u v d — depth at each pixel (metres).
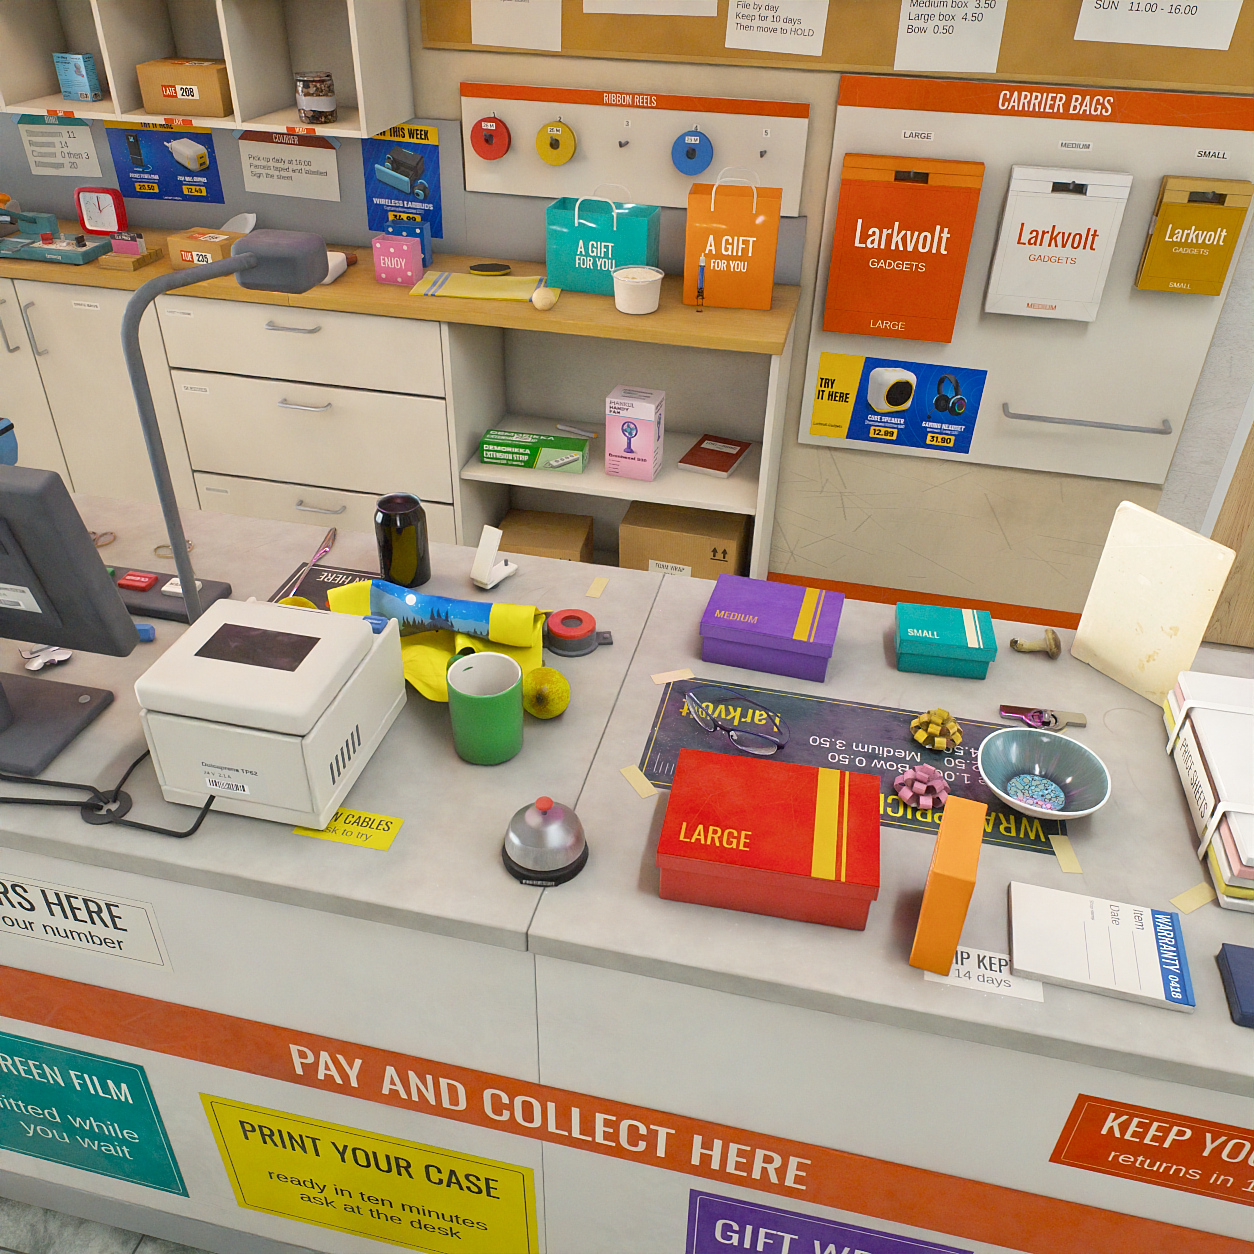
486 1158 1.260
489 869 1.050
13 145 2.899
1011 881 1.038
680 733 1.222
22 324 2.740
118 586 1.407
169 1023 1.244
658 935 0.989
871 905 1.024
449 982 1.090
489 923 0.996
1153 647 1.267
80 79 2.600
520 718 1.165
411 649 1.320
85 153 2.865
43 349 2.767
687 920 1.004
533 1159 1.239
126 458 2.899
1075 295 2.455
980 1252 1.144
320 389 2.653
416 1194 1.343
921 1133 1.056
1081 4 2.217
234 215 2.870
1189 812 1.137
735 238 2.413
